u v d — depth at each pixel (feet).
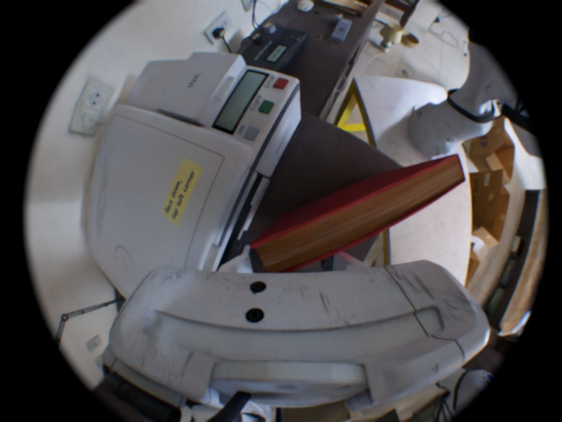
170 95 0.525
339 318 0.208
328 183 1.015
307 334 0.197
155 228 0.601
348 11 1.243
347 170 0.994
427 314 0.182
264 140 0.602
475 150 2.573
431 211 1.314
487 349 2.736
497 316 2.305
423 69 2.693
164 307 0.219
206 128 0.603
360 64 2.949
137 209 0.604
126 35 0.415
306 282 0.282
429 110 0.944
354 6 1.215
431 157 1.221
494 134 1.850
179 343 0.171
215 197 0.559
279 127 0.671
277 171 1.035
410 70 2.775
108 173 0.610
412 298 0.212
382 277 0.270
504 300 2.311
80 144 0.597
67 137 0.462
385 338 0.169
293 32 1.183
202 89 0.511
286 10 1.366
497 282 3.038
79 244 0.831
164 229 0.596
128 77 0.691
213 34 1.058
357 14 1.231
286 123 0.742
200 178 0.557
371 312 0.208
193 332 0.193
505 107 0.282
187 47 0.978
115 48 0.420
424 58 2.604
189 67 0.502
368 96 1.255
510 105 0.251
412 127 1.189
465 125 0.629
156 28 0.562
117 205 0.620
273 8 1.339
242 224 0.900
